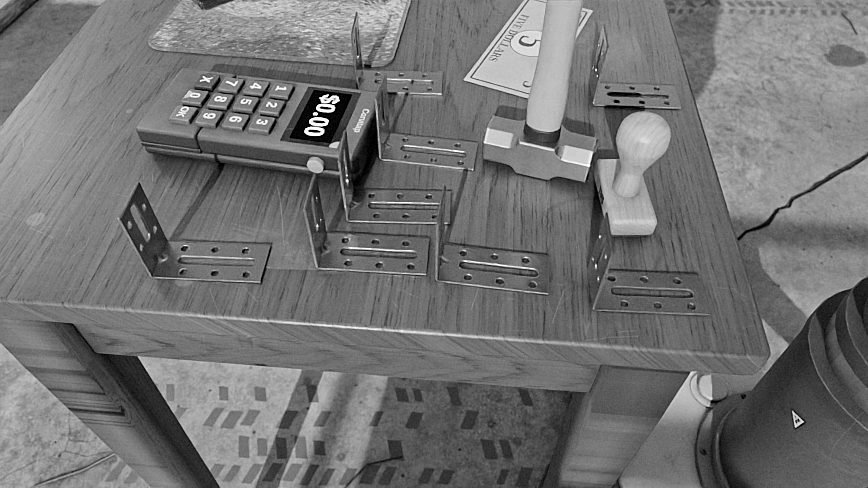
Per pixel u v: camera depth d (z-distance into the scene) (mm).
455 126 491
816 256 1386
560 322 373
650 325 371
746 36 1959
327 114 456
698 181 450
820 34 1966
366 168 460
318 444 1109
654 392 445
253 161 450
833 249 1399
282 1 610
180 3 608
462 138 481
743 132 1660
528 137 436
